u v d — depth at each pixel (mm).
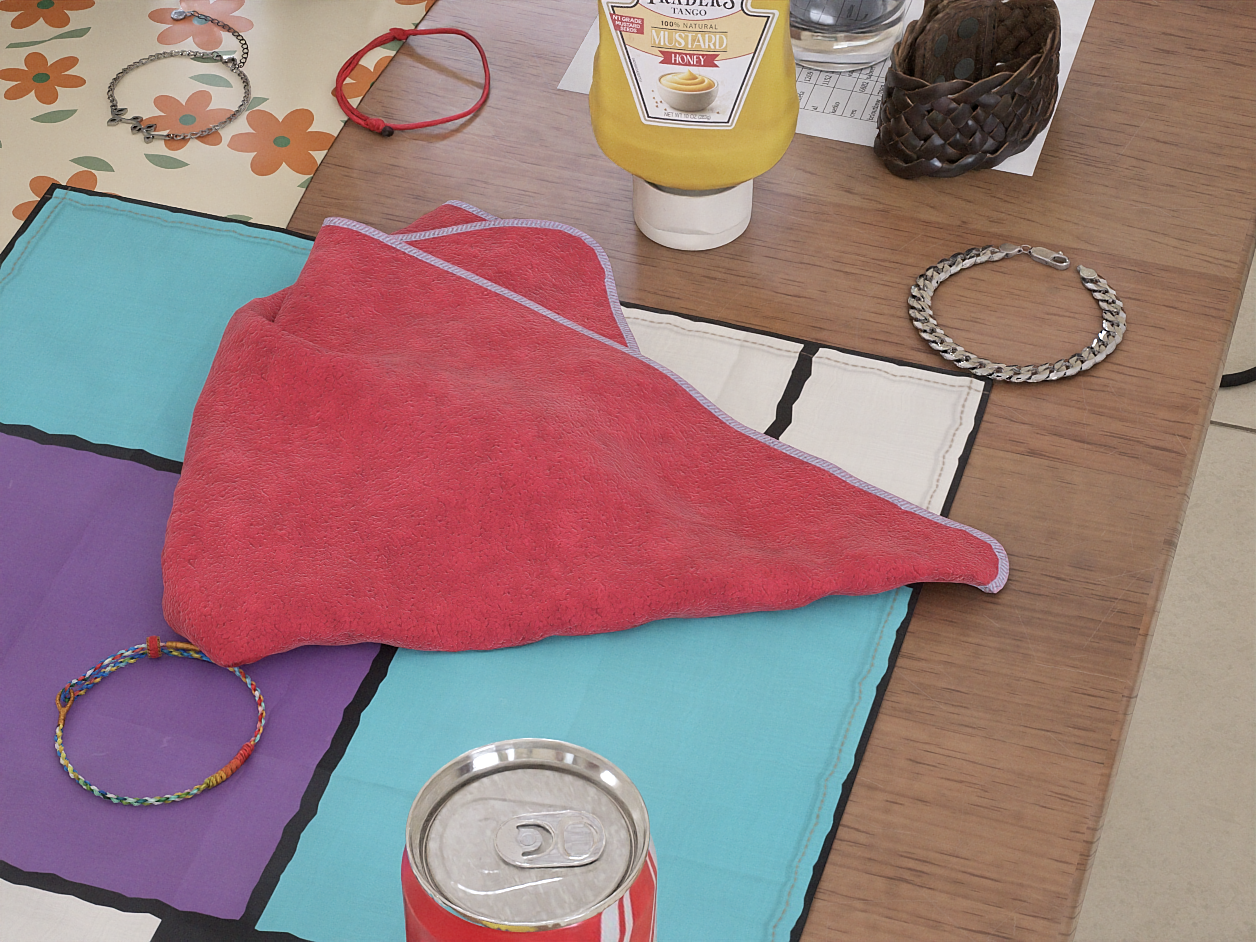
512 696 903
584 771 693
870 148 1100
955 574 926
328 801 874
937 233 1064
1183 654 1947
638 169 1036
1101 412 995
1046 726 895
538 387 968
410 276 1015
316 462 944
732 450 975
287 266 1050
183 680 909
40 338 1022
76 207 1074
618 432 964
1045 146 1100
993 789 877
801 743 889
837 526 945
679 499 953
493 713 898
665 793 876
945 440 985
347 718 897
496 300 1012
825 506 954
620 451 957
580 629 914
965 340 1022
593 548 927
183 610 908
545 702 901
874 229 1066
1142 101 1120
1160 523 957
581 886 669
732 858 858
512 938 659
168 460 979
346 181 1087
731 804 873
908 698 903
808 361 1013
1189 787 1865
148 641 910
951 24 1098
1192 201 1076
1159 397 1001
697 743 890
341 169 1092
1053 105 1105
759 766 883
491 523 928
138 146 1101
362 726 895
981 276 1046
